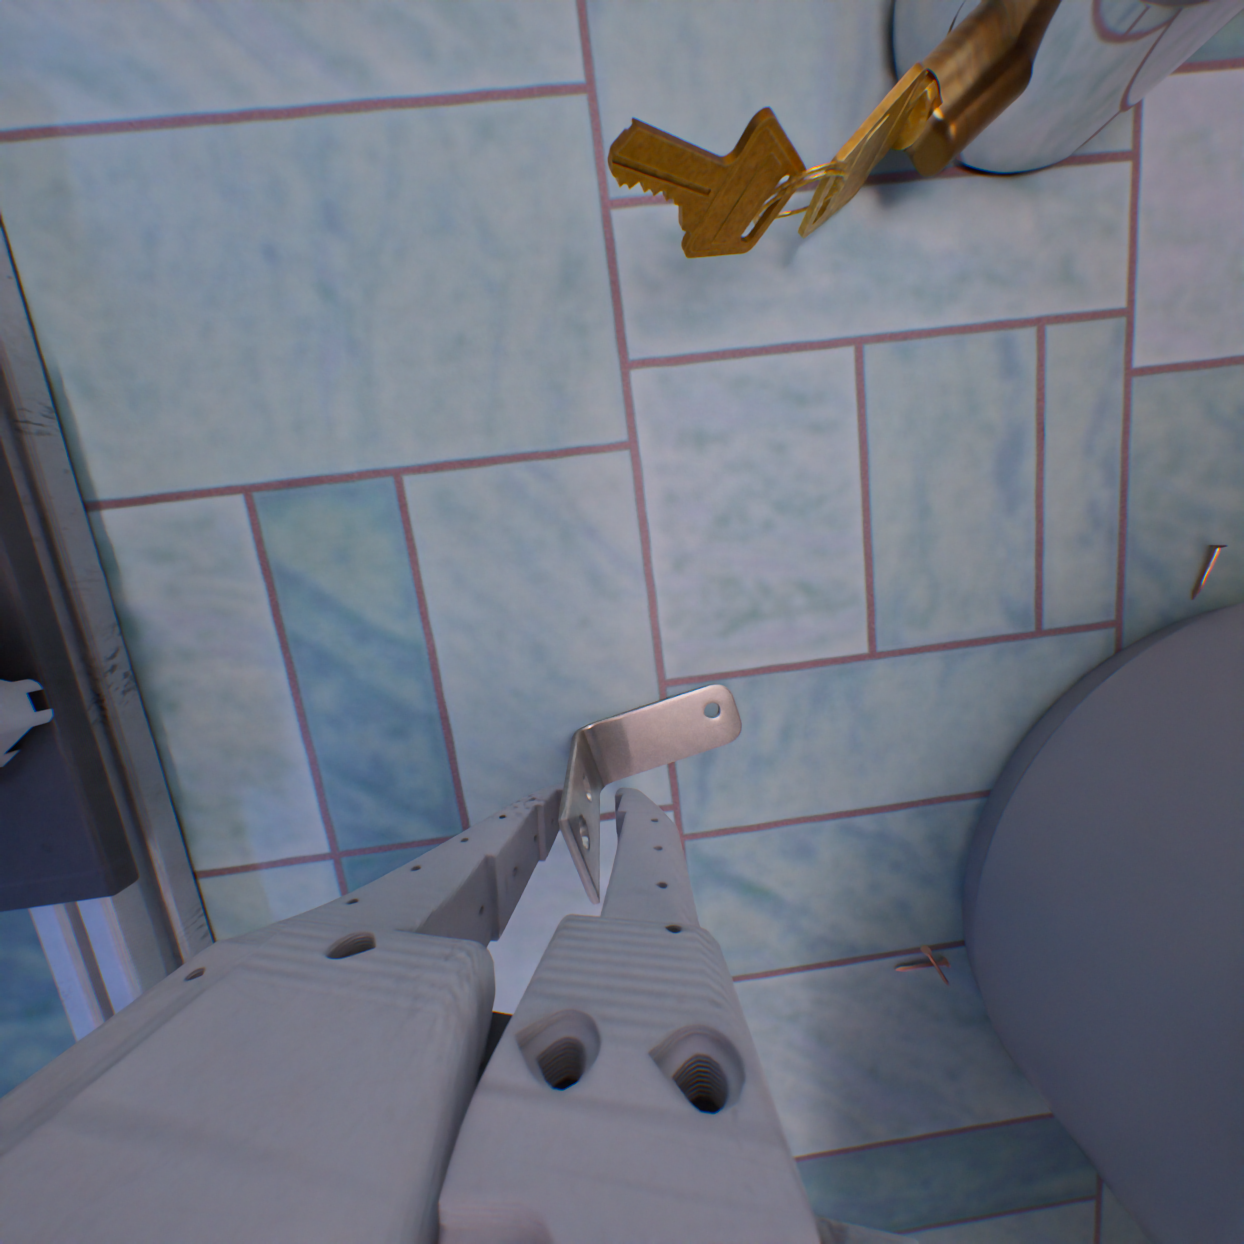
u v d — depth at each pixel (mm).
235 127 95
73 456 102
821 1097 139
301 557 108
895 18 97
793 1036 135
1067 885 99
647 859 66
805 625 117
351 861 120
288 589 109
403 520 108
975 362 110
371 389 104
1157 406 114
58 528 98
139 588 107
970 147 99
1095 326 111
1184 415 115
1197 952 77
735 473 111
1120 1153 88
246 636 110
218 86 94
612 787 121
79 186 95
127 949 100
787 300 106
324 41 94
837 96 101
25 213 95
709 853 125
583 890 125
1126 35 76
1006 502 116
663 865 64
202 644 110
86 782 88
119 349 100
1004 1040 123
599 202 101
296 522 107
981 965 122
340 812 118
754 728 121
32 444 95
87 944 101
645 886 59
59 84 93
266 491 106
